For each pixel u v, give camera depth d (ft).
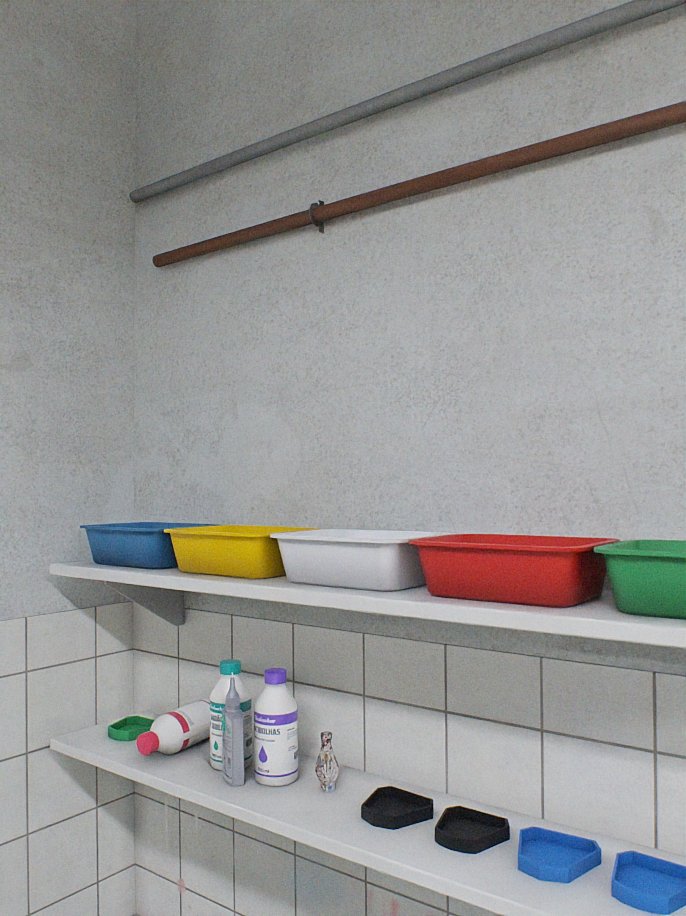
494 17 3.617
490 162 3.499
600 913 2.582
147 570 4.109
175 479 4.951
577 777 3.260
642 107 3.182
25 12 4.641
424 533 3.602
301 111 4.360
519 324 3.507
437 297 3.778
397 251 3.931
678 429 3.070
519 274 3.512
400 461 3.890
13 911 4.378
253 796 3.622
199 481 4.810
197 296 4.864
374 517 3.980
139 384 5.204
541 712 3.369
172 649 4.893
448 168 3.661
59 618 4.698
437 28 3.812
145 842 5.022
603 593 3.100
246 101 4.638
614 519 3.220
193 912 4.723
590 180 3.315
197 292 4.865
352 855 3.100
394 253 3.942
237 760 3.744
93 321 4.993
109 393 5.079
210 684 4.670
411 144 3.893
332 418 4.167
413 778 3.765
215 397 4.739
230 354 4.666
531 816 3.365
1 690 4.378
